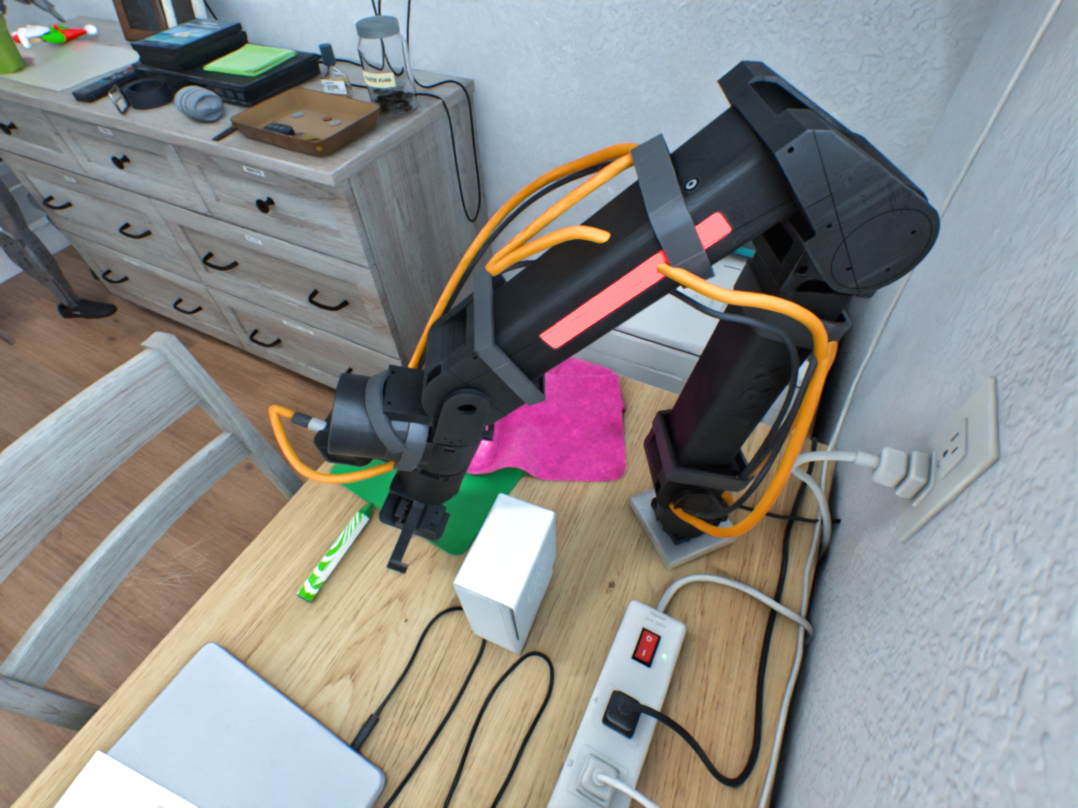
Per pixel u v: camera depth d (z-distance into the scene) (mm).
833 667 448
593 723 440
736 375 368
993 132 554
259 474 1546
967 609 287
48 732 1137
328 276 1212
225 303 1565
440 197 1235
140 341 1942
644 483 624
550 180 371
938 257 585
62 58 1374
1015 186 440
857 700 379
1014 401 318
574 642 513
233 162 1070
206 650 503
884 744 321
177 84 1168
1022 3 628
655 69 1014
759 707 467
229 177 1125
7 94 1258
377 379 383
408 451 393
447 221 1291
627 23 983
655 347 784
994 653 252
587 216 1316
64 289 1955
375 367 1415
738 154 253
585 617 528
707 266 289
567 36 1047
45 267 1868
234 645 522
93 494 1522
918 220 262
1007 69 589
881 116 901
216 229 1289
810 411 333
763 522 586
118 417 664
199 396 740
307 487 637
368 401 376
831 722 410
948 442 368
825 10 840
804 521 581
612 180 1217
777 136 234
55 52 1409
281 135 947
